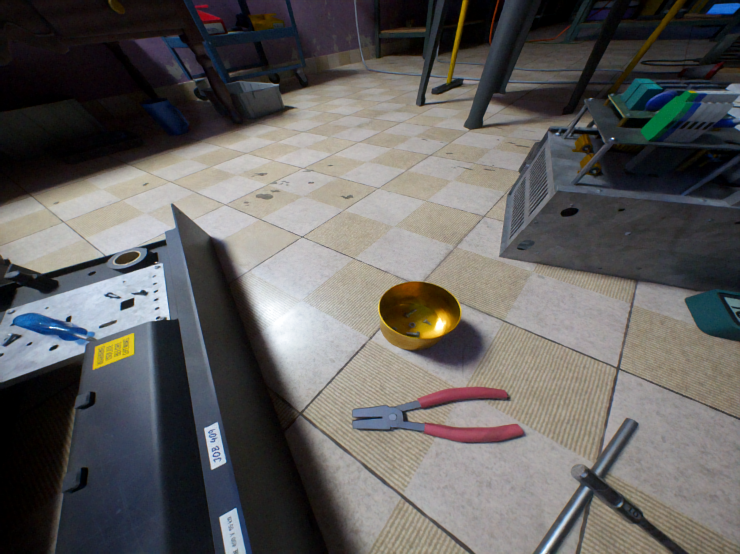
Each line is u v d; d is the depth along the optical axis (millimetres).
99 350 257
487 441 258
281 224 559
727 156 321
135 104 1317
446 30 2860
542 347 332
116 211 638
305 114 1156
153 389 227
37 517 242
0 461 274
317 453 266
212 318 301
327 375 322
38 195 724
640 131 274
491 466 251
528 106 1060
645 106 273
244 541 154
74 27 650
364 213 572
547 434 266
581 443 260
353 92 1410
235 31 1322
